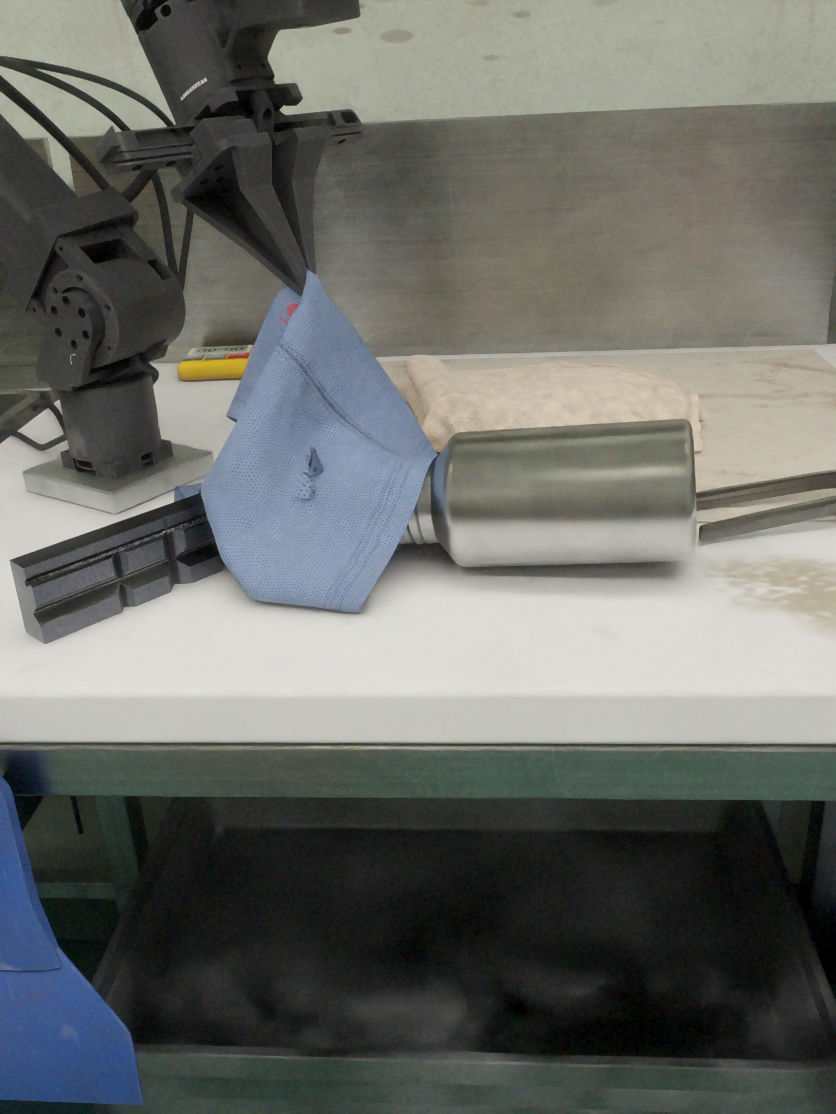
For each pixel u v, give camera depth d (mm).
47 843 1385
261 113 532
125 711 472
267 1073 742
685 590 532
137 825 1203
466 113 972
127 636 514
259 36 519
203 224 971
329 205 956
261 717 469
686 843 1025
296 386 547
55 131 671
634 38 937
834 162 912
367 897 978
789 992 819
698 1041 817
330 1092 746
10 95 681
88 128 1001
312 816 1069
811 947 803
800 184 921
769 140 908
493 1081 730
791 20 922
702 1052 808
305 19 483
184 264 681
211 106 519
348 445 562
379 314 995
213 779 485
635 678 458
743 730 454
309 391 553
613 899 961
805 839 1298
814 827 1140
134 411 676
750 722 452
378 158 936
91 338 627
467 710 459
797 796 467
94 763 486
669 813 1038
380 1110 751
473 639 496
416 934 933
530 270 968
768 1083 712
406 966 899
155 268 668
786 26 924
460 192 944
